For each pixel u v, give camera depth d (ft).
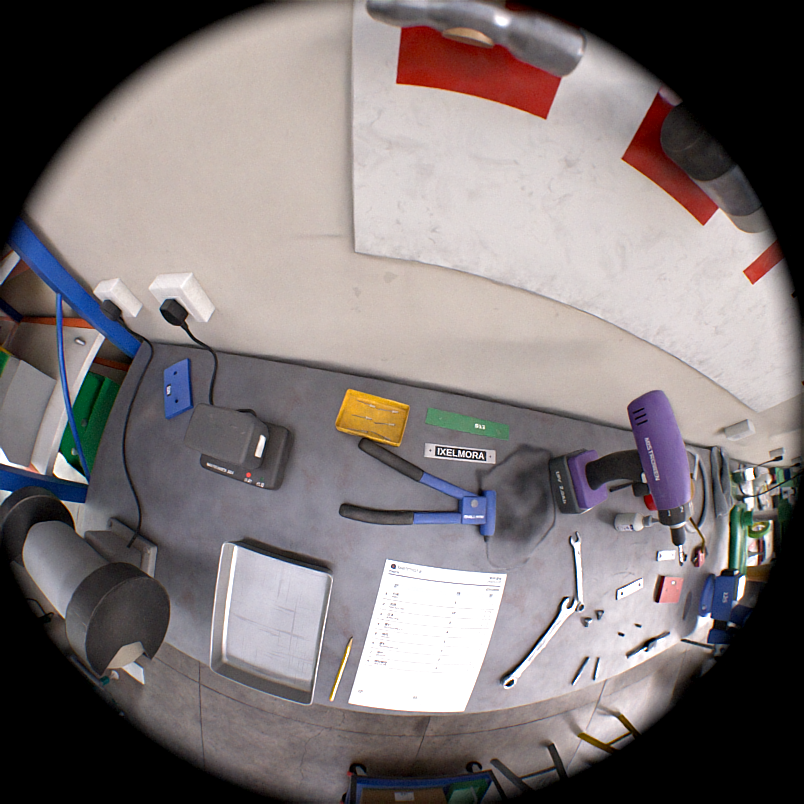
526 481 1.372
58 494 0.809
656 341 0.746
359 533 1.219
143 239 0.710
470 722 2.246
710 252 0.330
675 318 0.605
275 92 0.307
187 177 0.497
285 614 0.998
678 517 0.568
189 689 1.982
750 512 1.146
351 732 2.107
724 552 1.083
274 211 0.663
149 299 1.134
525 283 0.744
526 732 1.998
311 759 1.671
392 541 1.214
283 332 1.348
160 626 0.647
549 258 0.628
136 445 1.243
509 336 1.066
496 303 0.909
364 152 0.453
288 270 0.916
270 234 0.752
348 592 1.093
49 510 0.590
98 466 1.132
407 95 0.309
